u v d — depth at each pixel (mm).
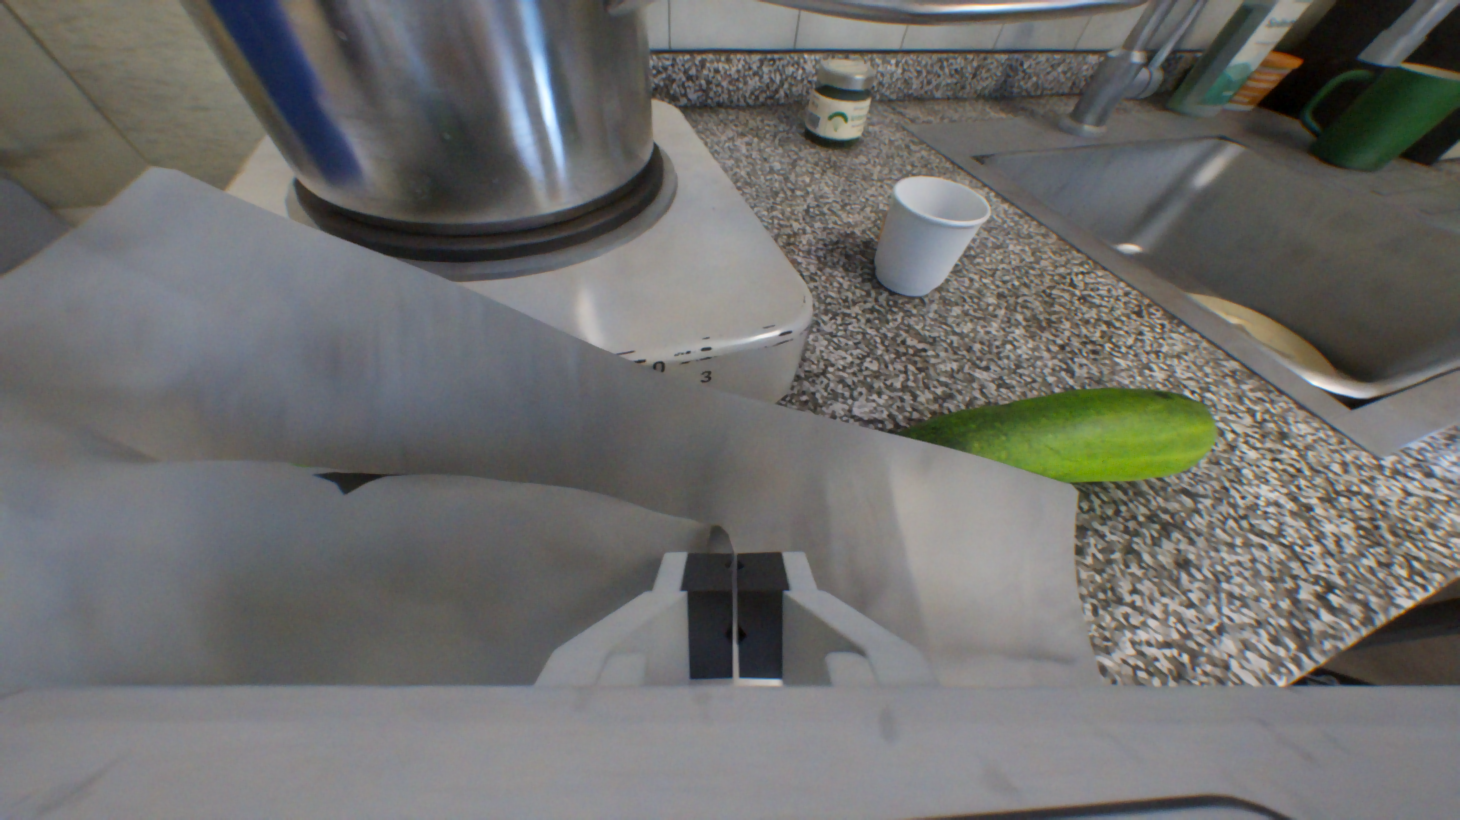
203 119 400
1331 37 635
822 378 255
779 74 513
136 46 357
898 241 285
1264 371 287
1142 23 479
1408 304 483
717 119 495
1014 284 332
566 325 171
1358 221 502
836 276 320
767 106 535
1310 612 190
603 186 196
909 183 295
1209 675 171
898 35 533
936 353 276
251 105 159
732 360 179
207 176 430
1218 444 246
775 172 421
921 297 312
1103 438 191
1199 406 199
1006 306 313
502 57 143
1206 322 317
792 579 81
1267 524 216
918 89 583
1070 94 669
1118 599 187
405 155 155
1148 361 287
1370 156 531
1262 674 172
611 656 60
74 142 385
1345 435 257
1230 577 197
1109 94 517
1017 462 188
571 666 58
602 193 198
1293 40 746
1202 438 195
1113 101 522
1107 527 208
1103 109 529
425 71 138
